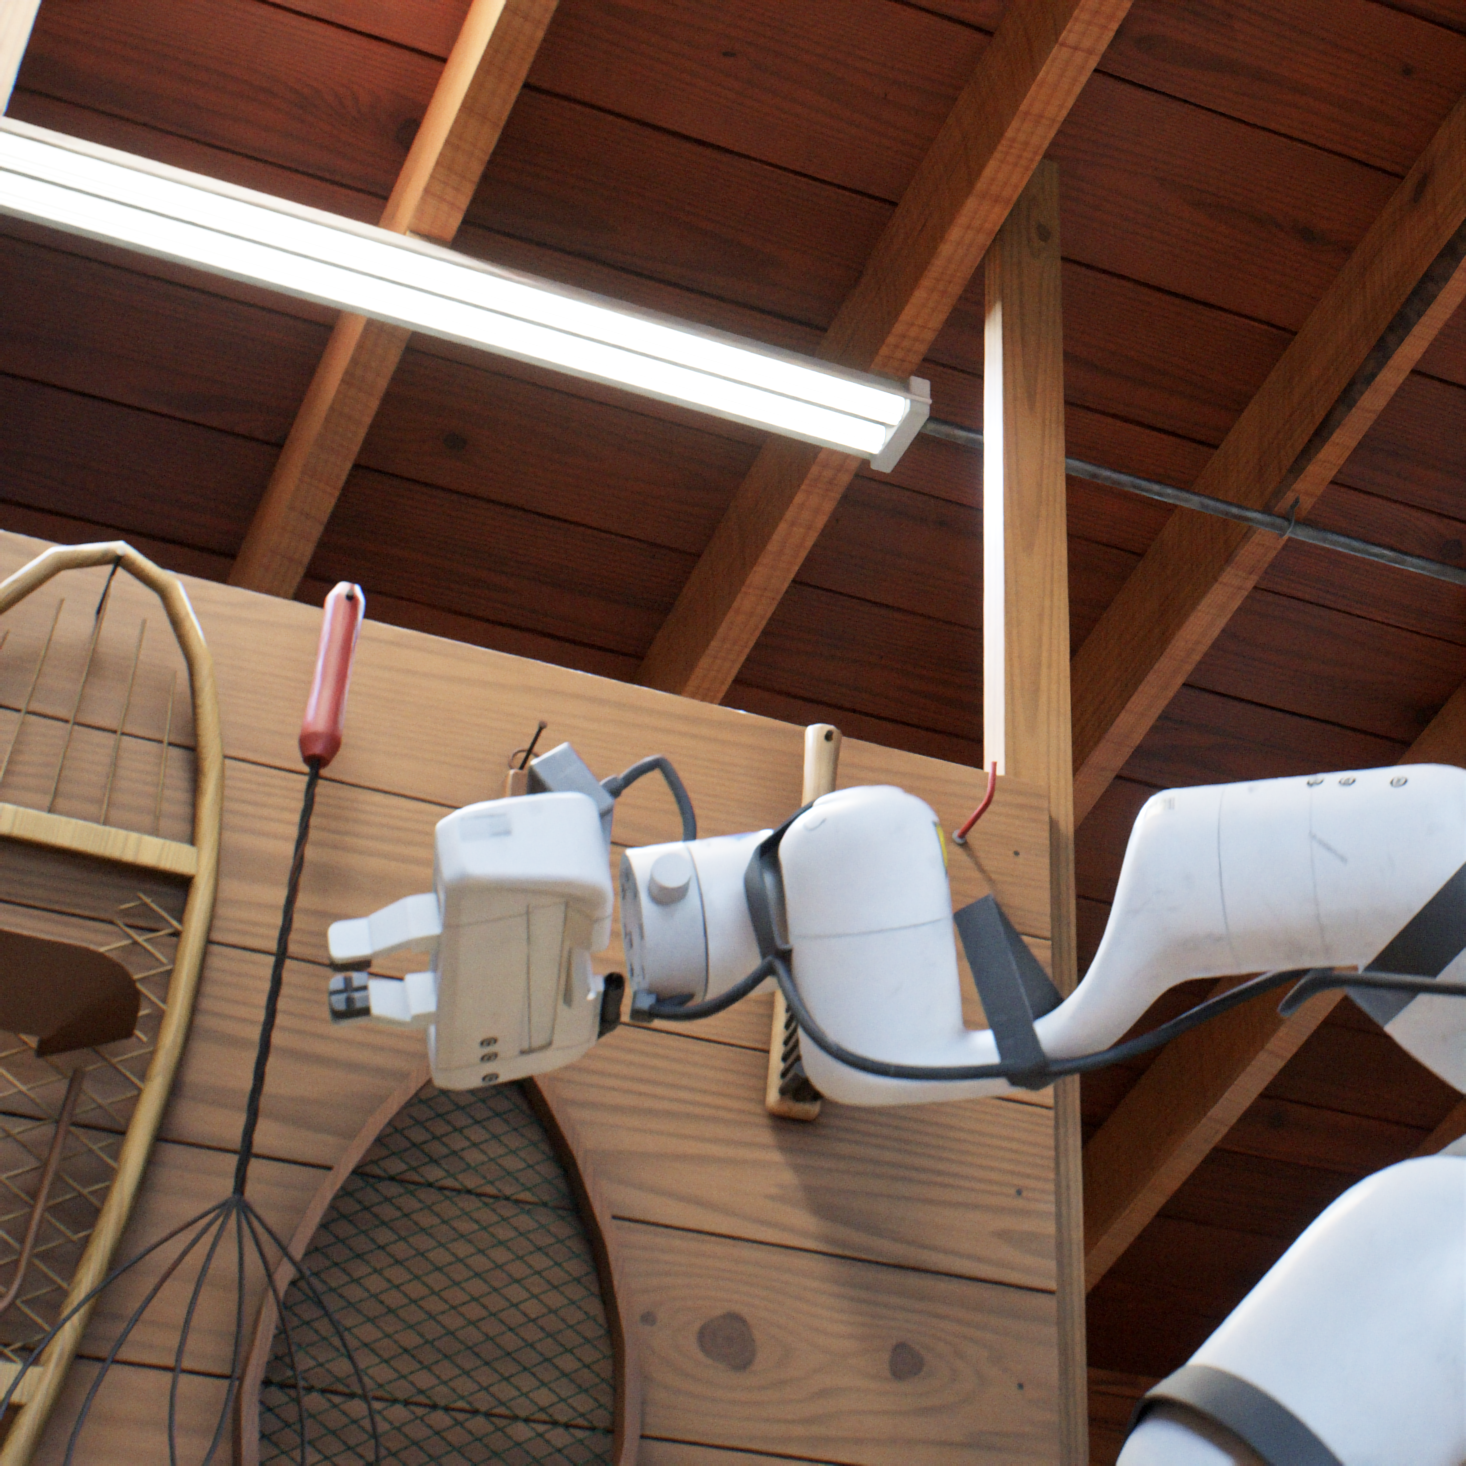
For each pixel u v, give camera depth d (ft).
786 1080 6.635
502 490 10.431
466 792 6.881
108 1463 5.576
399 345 9.214
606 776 7.097
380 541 10.534
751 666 11.190
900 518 10.743
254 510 10.365
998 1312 6.692
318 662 6.660
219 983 6.289
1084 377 10.369
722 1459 6.161
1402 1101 13.672
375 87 9.205
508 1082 6.467
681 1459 6.118
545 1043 4.613
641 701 7.286
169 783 6.528
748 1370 6.313
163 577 6.680
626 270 9.830
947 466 10.586
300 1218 6.052
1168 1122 12.909
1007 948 4.324
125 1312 5.765
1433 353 10.475
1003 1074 4.201
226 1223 5.712
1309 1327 3.311
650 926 4.420
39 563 6.553
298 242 8.677
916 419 9.400
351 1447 5.777
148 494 10.259
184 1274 5.867
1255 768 11.927
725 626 10.233
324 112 9.248
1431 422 10.708
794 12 9.188
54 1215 5.817
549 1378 6.092
